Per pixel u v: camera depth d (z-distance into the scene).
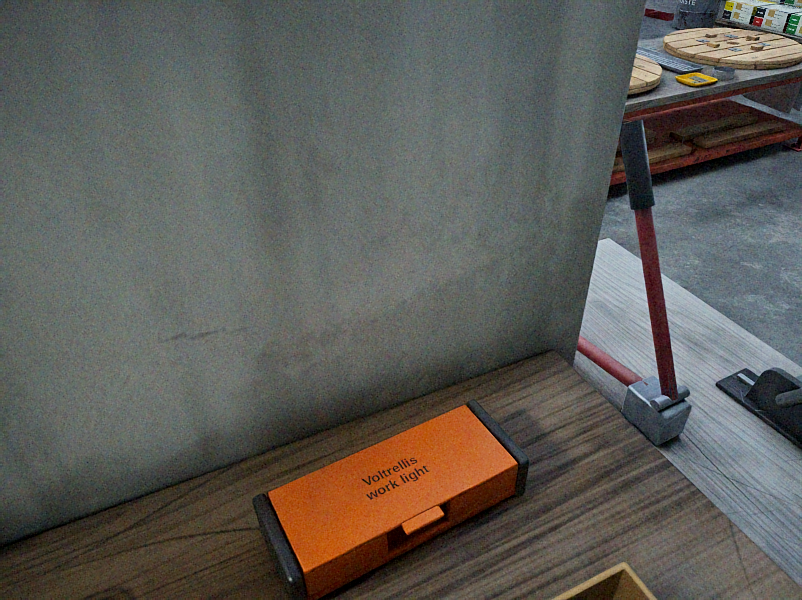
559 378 0.468
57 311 0.303
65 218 0.281
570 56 0.355
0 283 0.284
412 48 0.310
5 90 0.245
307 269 0.354
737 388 0.877
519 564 0.347
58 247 0.287
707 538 0.358
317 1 0.279
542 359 0.486
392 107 0.323
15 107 0.250
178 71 0.269
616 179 2.495
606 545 0.356
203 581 0.342
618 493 0.384
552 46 0.346
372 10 0.292
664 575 0.340
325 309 0.376
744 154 2.902
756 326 1.866
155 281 0.317
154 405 0.359
